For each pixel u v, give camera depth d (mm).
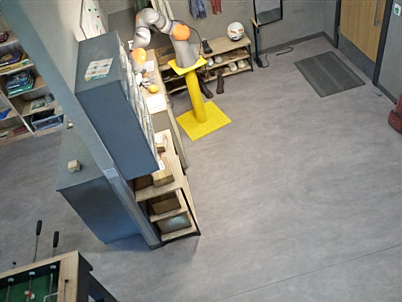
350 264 2762
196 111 4169
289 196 3313
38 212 3854
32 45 1746
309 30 4971
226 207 3377
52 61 1823
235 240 3116
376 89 4067
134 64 3079
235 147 3903
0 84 4271
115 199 2970
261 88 4531
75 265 2223
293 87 4409
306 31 4972
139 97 2587
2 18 4017
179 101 4711
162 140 3016
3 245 3637
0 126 4972
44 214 3815
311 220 3094
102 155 2330
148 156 2450
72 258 2264
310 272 2785
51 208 3854
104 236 3292
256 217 3232
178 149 3539
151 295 2930
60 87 1933
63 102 2000
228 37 4693
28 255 3481
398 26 3404
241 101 4435
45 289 2300
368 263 2739
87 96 2028
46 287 2309
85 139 2211
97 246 3381
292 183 3408
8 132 4909
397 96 3760
